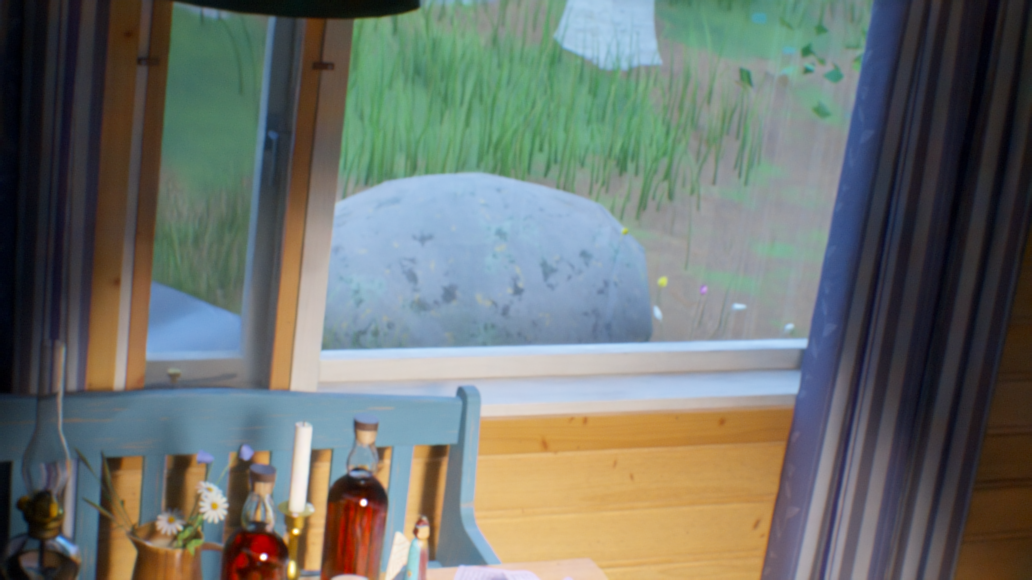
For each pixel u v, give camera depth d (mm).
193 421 3137
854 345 3654
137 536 2668
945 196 3594
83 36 3023
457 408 3303
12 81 3036
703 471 3768
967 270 3663
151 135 3171
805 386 3736
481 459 3586
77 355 3190
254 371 3377
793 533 3767
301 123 3258
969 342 3796
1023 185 3687
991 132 3591
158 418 3114
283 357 3379
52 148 2995
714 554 3843
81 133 3073
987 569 4115
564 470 3654
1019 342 3952
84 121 3071
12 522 3085
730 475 3794
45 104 2976
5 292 3148
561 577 2994
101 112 3090
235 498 3428
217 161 3236
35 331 3083
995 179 3630
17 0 2993
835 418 3691
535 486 3642
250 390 3174
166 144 3194
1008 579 4146
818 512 3745
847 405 3696
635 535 3757
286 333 3367
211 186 3246
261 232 3421
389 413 3260
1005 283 3744
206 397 3132
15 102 3049
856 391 3746
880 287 3694
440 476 3562
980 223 3642
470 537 3285
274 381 3387
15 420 3028
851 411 3750
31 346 3093
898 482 3758
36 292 3064
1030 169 3681
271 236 3311
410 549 2847
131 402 3089
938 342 3724
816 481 3726
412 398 3275
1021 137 3659
